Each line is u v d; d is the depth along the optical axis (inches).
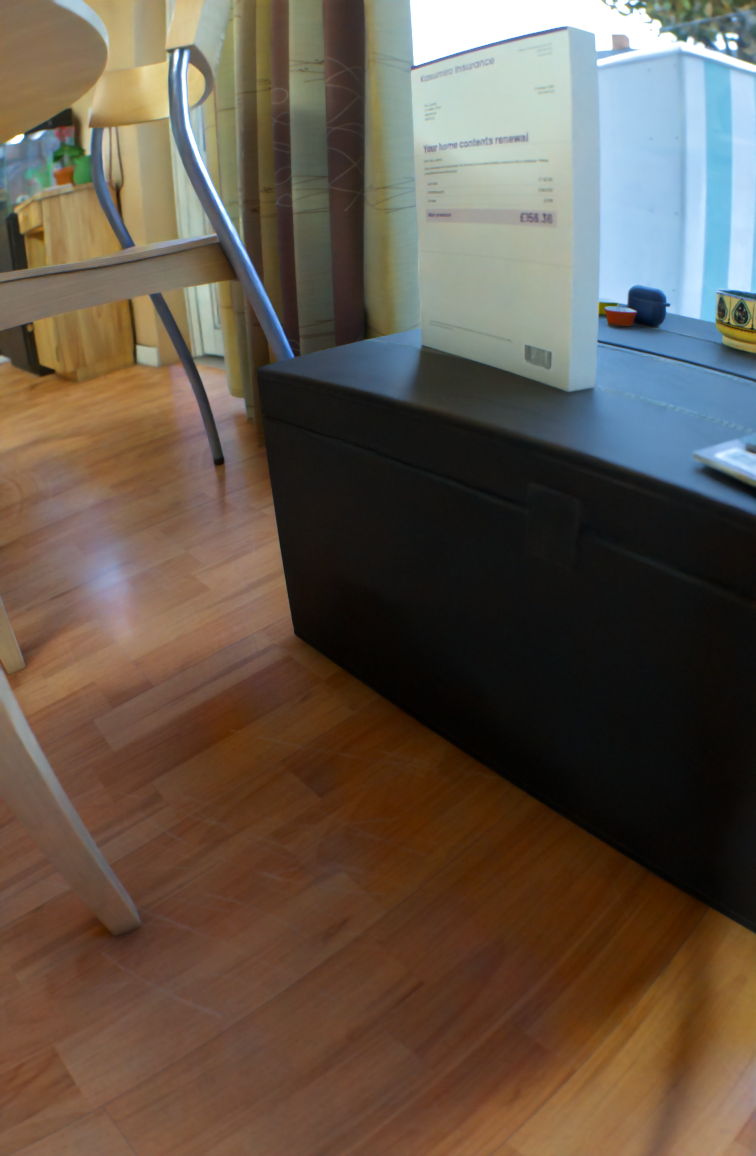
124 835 20.93
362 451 21.13
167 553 37.81
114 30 57.37
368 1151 12.16
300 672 28.42
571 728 19.25
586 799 20.06
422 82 18.67
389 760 24.04
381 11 27.41
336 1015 15.68
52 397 75.57
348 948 17.57
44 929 17.30
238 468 48.29
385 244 35.67
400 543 21.66
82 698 27.08
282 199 36.77
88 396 73.02
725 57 37.52
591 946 17.17
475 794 22.52
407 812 21.97
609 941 17.24
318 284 39.13
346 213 35.06
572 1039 14.68
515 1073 13.97
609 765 18.65
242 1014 15.58
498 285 20.08
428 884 19.48
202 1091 13.38
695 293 49.81
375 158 32.86
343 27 28.51
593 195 16.18
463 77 16.99
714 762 15.62
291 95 31.78
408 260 37.46
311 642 29.60
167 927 17.93
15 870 19.15
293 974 16.79
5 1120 11.32
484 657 20.92
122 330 82.39
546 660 18.87
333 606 26.69
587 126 14.88
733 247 48.14
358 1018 15.61
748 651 13.69
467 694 22.44
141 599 33.72
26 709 26.39
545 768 20.96
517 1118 12.82
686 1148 11.28
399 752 24.37
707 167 43.42
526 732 20.92
